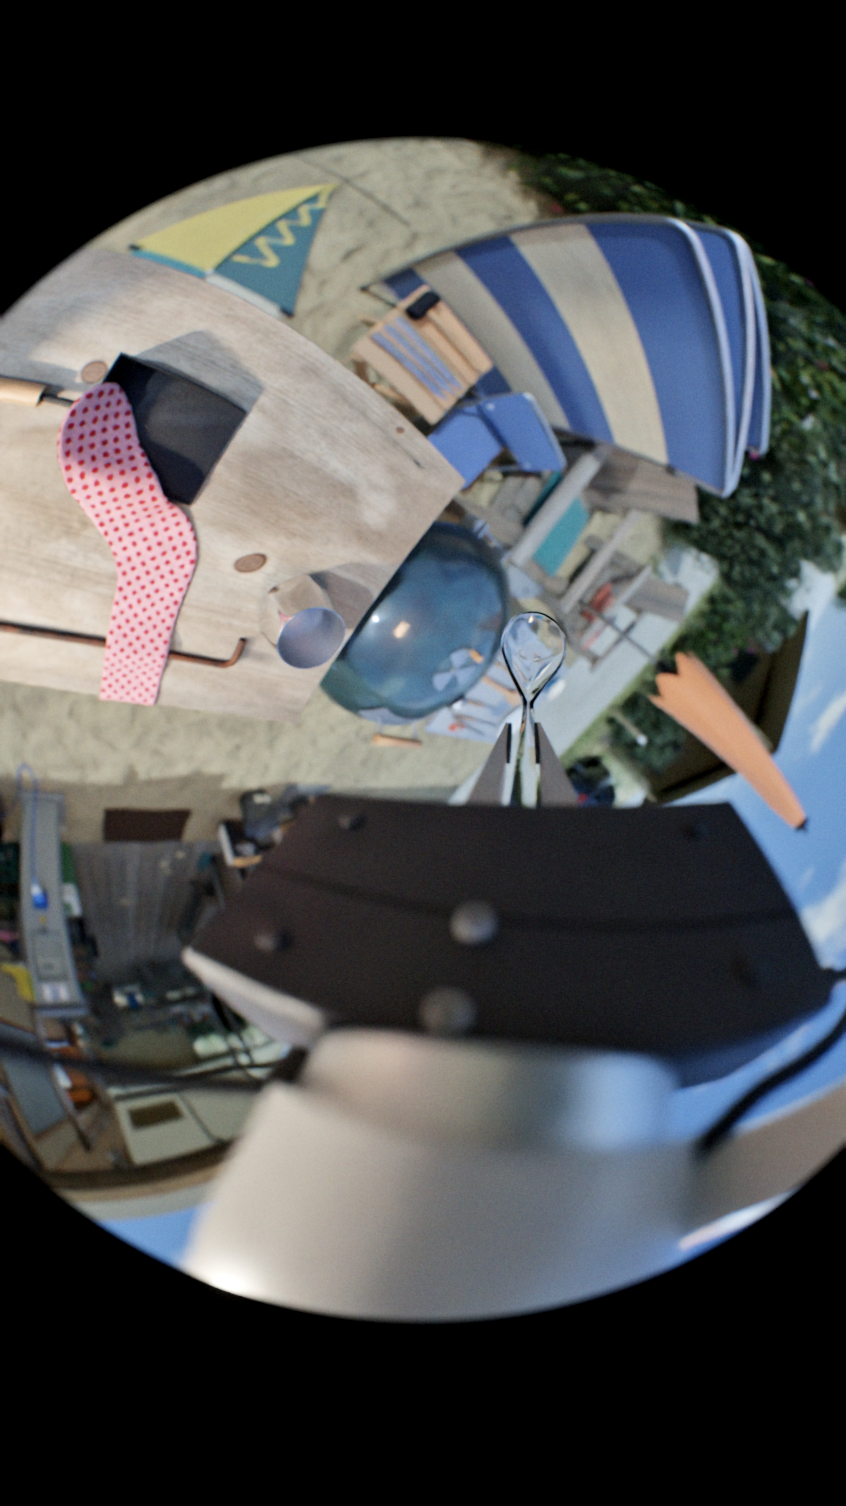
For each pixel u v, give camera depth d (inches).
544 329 17.90
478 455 40.82
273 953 2.09
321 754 91.91
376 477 12.31
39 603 7.18
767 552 57.38
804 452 22.14
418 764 128.30
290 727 77.98
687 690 52.01
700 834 2.50
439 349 22.75
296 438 9.42
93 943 81.72
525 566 61.24
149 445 6.52
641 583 75.70
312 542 13.15
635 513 52.90
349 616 17.22
